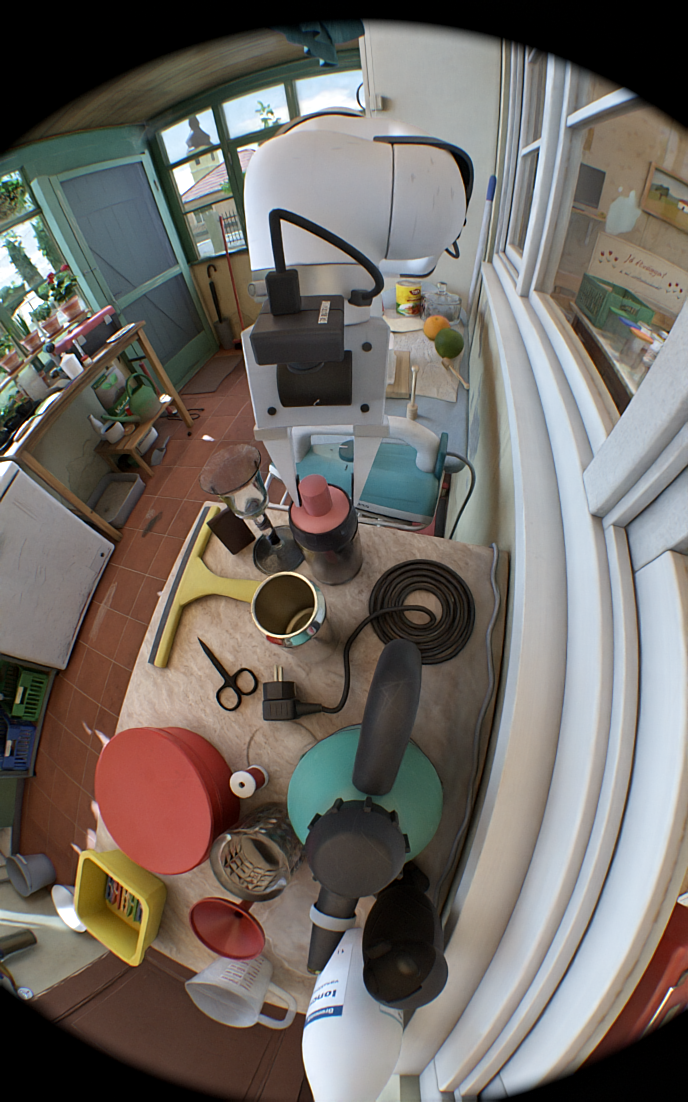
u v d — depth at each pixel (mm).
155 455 1844
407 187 77
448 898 218
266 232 96
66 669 1249
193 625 375
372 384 180
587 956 68
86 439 1556
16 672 1064
